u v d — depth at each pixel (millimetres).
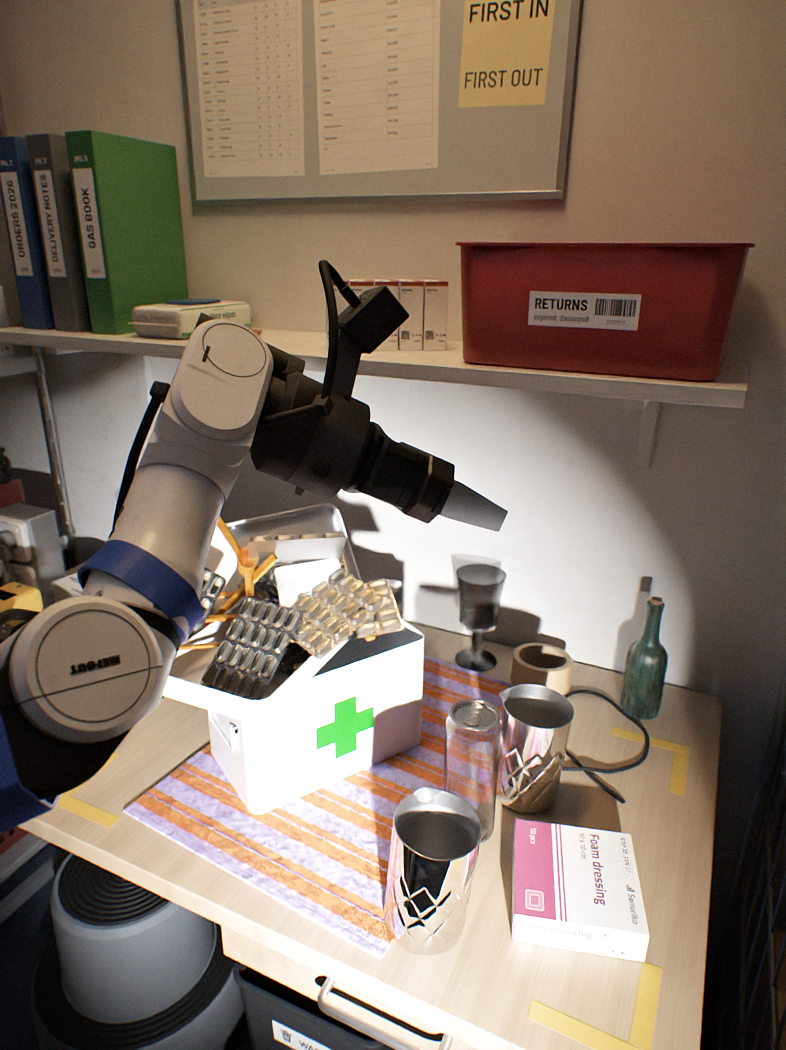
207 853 849
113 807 923
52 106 1374
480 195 1074
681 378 824
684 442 1069
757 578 1087
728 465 1053
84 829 888
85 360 1553
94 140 1107
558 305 853
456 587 1326
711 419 1043
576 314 848
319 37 1105
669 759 1017
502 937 752
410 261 1164
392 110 1093
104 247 1159
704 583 1124
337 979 733
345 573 963
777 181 918
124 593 433
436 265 1147
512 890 797
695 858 852
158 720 1093
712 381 826
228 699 794
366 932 752
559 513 1191
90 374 1560
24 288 1266
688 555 1121
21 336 1245
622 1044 652
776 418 1005
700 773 991
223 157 1243
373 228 1173
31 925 1722
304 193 1200
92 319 1219
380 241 1175
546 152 1019
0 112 1372
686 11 902
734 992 1270
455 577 1320
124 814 911
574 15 948
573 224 1039
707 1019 1313
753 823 1148
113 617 389
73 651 369
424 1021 694
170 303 1202
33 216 1221
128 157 1174
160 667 400
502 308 885
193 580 466
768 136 907
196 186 1286
